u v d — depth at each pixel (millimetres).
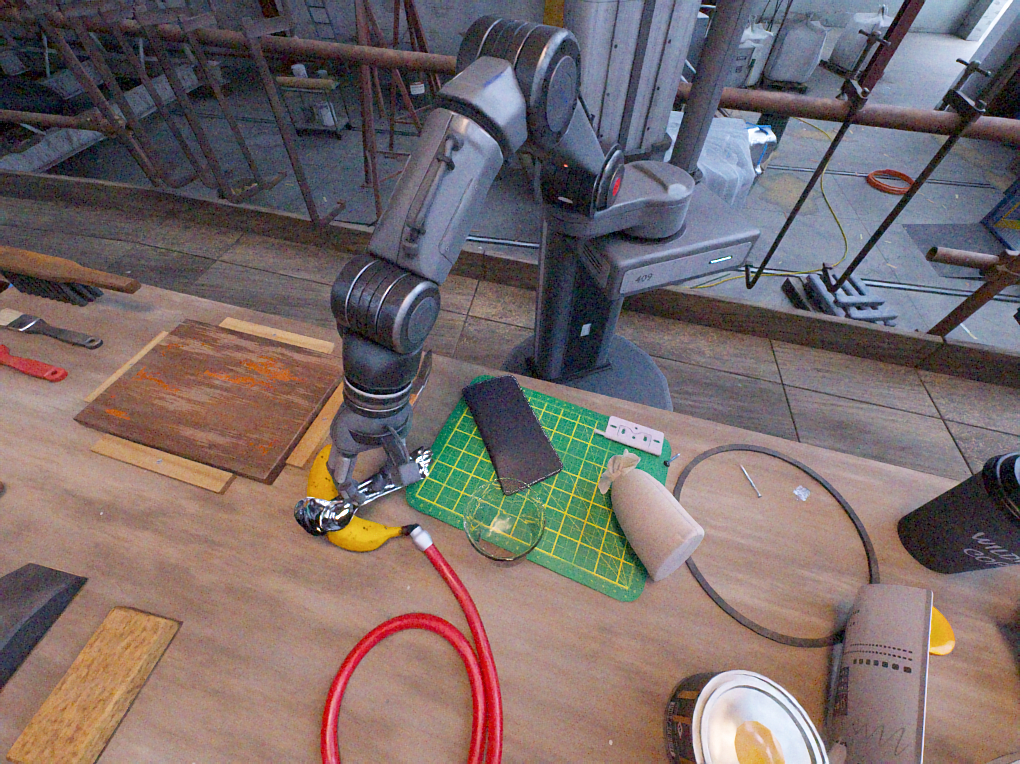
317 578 446
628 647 412
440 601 434
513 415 565
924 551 453
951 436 1406
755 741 313
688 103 704
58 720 351
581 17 555
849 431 1406
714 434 564
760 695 331
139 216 2138
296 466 518
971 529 400
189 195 1988
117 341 651
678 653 409
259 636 412
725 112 7065
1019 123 977
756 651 411
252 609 427
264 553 460
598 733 371
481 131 304
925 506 458
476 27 331
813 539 480
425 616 414
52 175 2084
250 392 571
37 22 1478
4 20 1514
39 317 681
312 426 550
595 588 441
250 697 383
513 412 568
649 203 611
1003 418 1449
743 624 423
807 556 468
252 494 502
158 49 1394
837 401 1483
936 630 413
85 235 2030
